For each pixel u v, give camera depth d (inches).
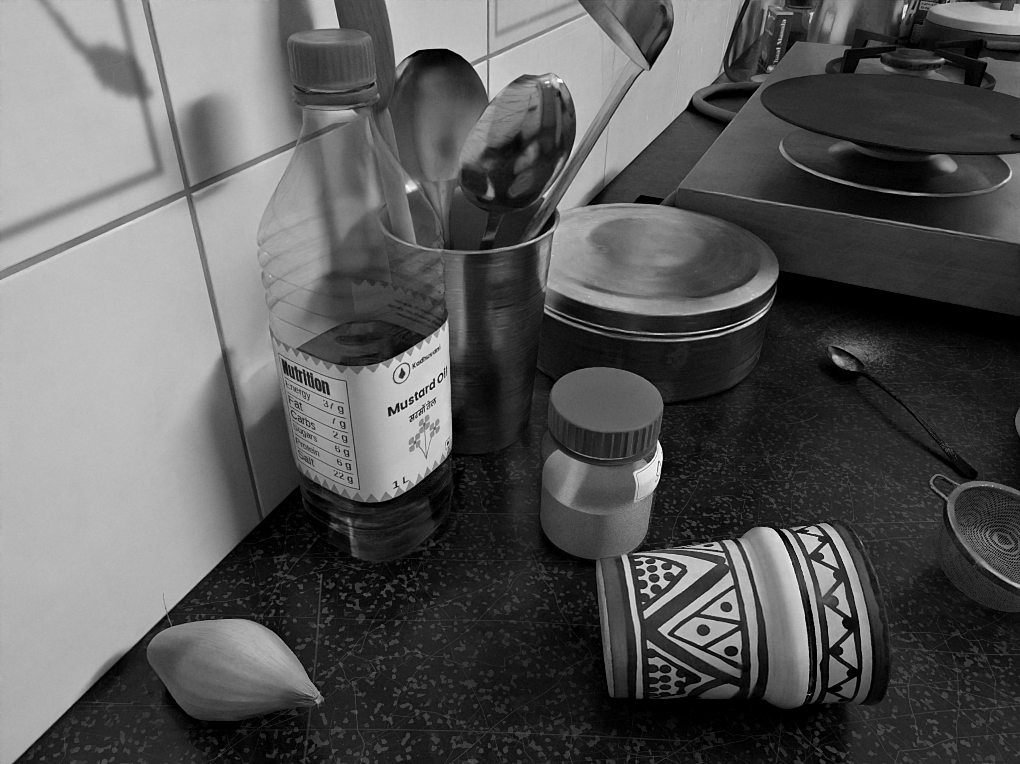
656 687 13.29
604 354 21.46
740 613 12.92
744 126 33.07
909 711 14.32
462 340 17.89
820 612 12.68
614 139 35.39
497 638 15.55
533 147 13.48
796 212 25.93
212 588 16.53
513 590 16.56
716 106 47.46
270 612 16.03
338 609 16.11
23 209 11.02
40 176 11.12
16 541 12.27
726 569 13.38
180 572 15.96
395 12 17.85
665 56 39.71
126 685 14.61
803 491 19.18
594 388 16.38
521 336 18.42
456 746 13.69
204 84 13.38
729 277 21.82
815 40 54.81
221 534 16.86
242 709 13.00
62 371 12.25
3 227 10.82
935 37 55.21
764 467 19.91
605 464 15.65
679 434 20.99
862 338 25.18
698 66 47.01
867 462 20.11
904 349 24.65
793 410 21.93
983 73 36.55
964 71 41.29
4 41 10.22
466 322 17.58
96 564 13.87
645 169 38.13
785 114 27.99
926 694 14.61
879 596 12.59
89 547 13.63
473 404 19.09
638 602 13.27
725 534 17.96
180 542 15.73
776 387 22.86
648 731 13.95
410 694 14.51
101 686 14.59
